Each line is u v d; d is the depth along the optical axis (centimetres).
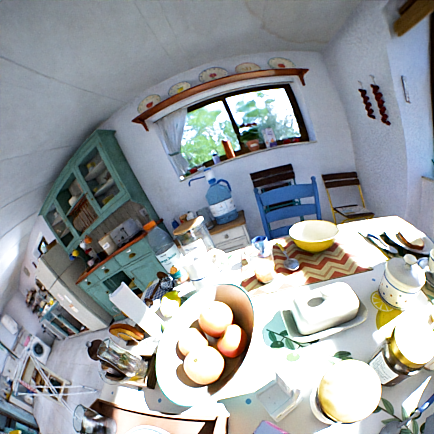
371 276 31.9
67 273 145.9
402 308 22.8
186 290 53.7
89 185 97.3
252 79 51.7
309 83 47.0
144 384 28.8
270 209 145.1
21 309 202.3
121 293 33.3
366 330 24.6
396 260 22.9
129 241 129.8
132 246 128.0
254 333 24.3
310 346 27.1
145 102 57.3
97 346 26.4
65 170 65.7
